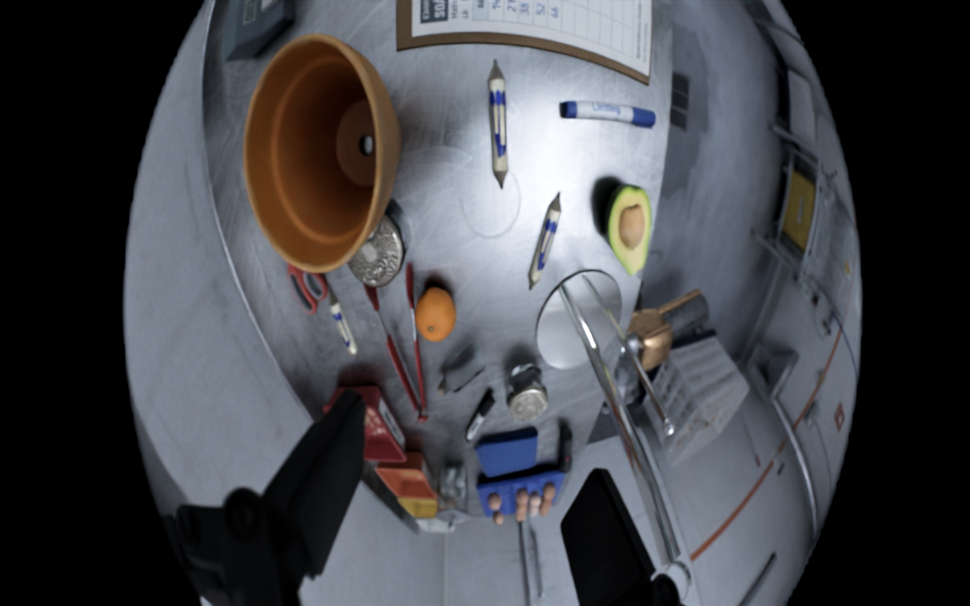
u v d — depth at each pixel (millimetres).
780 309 1343
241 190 191
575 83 200
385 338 316
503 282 315
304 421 402
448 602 1082
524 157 239
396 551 714
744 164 969
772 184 995
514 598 1100
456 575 1223
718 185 1082
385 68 177
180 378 95
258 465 238
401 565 720
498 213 269
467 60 185
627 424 222
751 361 1738
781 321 1325
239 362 237
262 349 301
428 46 173
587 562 56
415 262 289
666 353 1157
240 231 201
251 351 270
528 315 346
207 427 138
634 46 170
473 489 671
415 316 282
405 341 350
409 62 179
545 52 184
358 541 498
